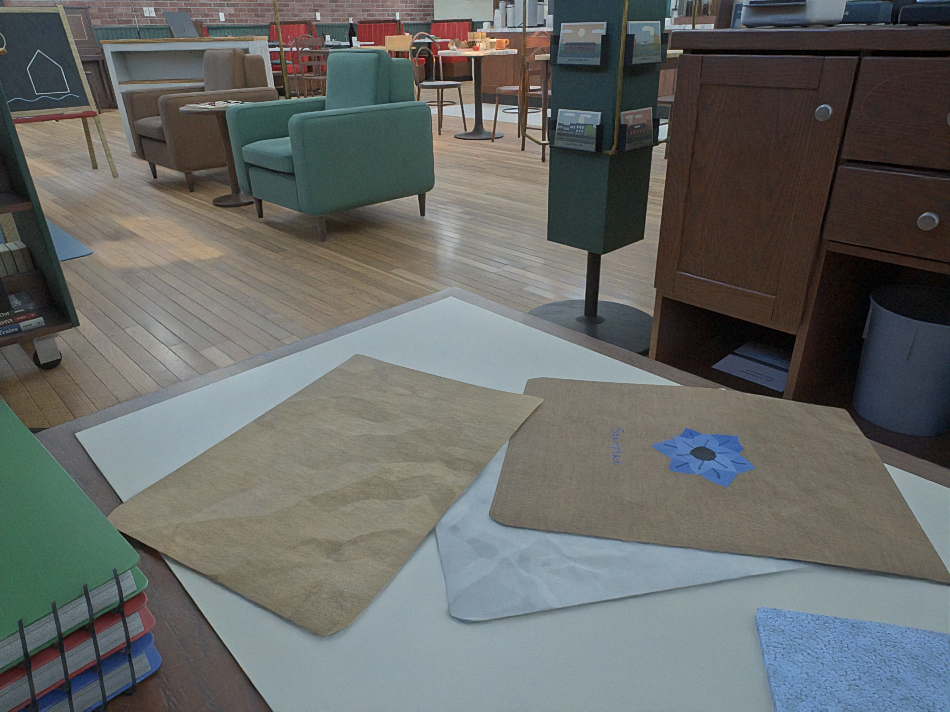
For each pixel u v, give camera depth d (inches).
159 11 379.46
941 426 54.48
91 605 7.22
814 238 48.75
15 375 78.06
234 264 113.91
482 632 8.42
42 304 81.62
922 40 40.27
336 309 94.60
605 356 15.36
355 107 121.96
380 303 96.36
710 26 250.17
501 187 164.67
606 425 12.54
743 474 11.11
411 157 130.72
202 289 103.08
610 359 15.22
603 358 15.27
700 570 9.20
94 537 8.11
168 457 12.04
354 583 9.10
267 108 133.32
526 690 7.67
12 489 9.00
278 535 10.04
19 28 166.48
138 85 214.84
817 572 9.22
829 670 7.72
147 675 7.94
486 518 10.29
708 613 8.62
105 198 162.19
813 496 10.55
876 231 45.61
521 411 12.95
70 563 7.71
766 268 52.44
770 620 8.38
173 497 10.89
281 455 11.94
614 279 103.54
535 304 94.85
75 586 7.39
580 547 9.68
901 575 9.14
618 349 15.82
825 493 10.62
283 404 13.54
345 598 8.86
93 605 7.47
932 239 43.33
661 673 7.84
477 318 17.52
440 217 139.65
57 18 171.63
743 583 9.07
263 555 9.65
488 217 138.87
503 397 13.55
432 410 13.21
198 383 14.69
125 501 10.83
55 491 8.94
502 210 143.97
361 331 16.91
